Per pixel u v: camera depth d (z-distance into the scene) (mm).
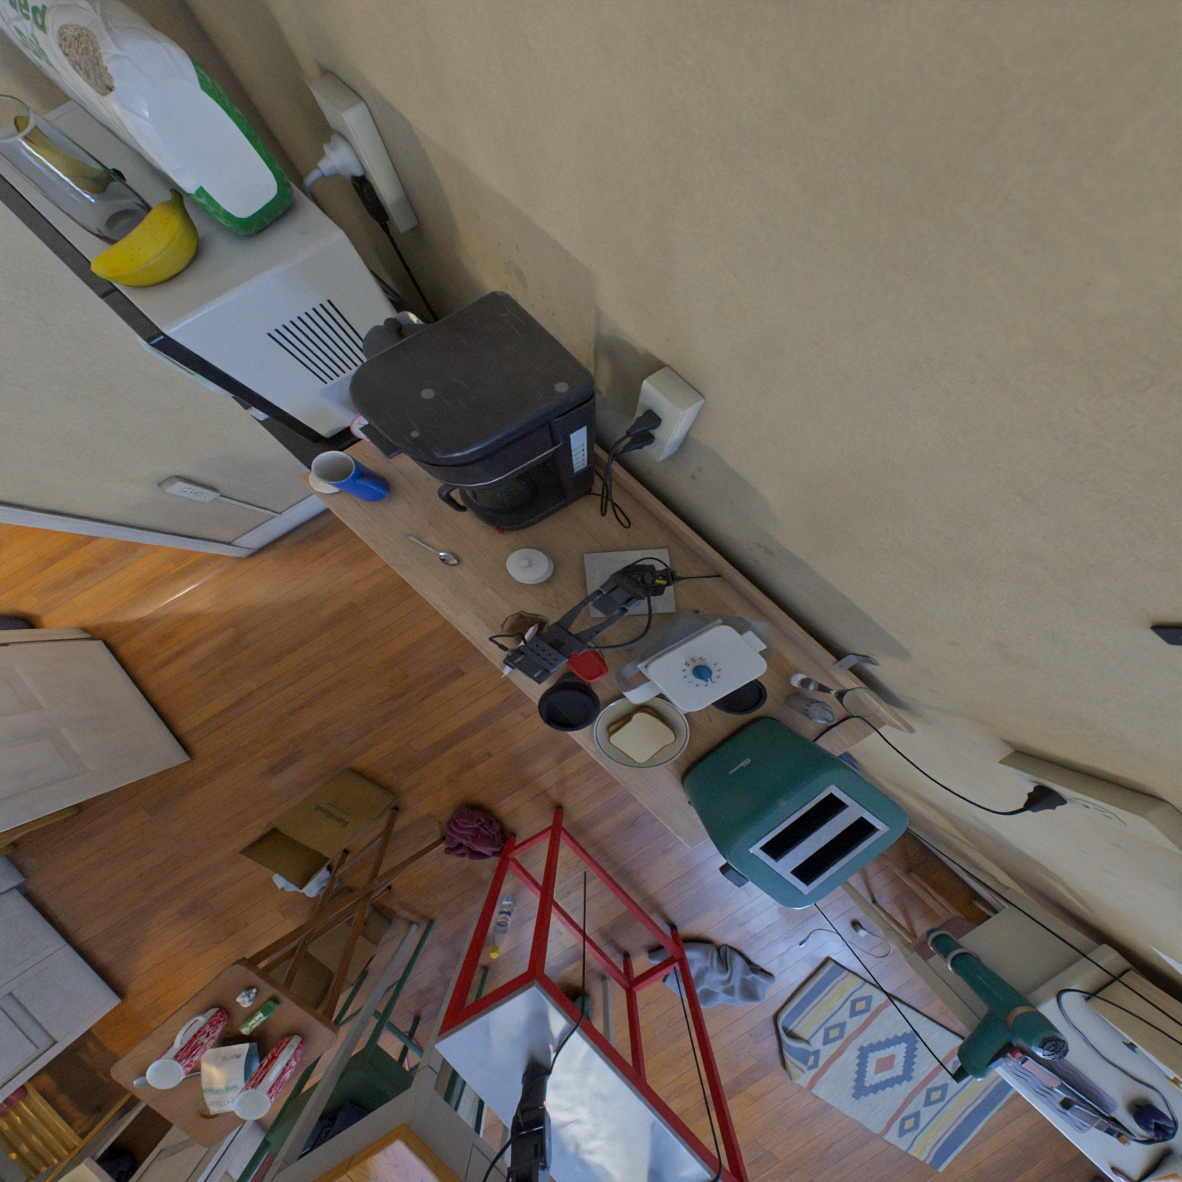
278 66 421
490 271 438
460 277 508
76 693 1280
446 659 1455
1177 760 276
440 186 378
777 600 595
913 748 680
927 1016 1370
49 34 274
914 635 395
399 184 426
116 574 1481
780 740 491
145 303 383
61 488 886
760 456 348
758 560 529
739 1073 1362
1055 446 182
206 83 294
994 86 120
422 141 343
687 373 331
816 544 394
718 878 1402
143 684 1455
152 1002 1385
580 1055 731
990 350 171
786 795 406
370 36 290
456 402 306
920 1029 1360
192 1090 750
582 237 295
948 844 1141
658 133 200
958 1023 1369
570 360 308
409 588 1472
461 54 246
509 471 376
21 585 1480
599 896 1401
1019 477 204
